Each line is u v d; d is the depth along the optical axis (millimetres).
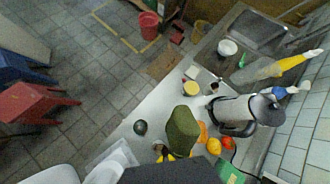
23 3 1766
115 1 1979
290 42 714
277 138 457
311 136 392
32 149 1142
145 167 135
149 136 489
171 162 136
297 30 793
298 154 383
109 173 339
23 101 890
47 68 1442
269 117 334
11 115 853
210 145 470
